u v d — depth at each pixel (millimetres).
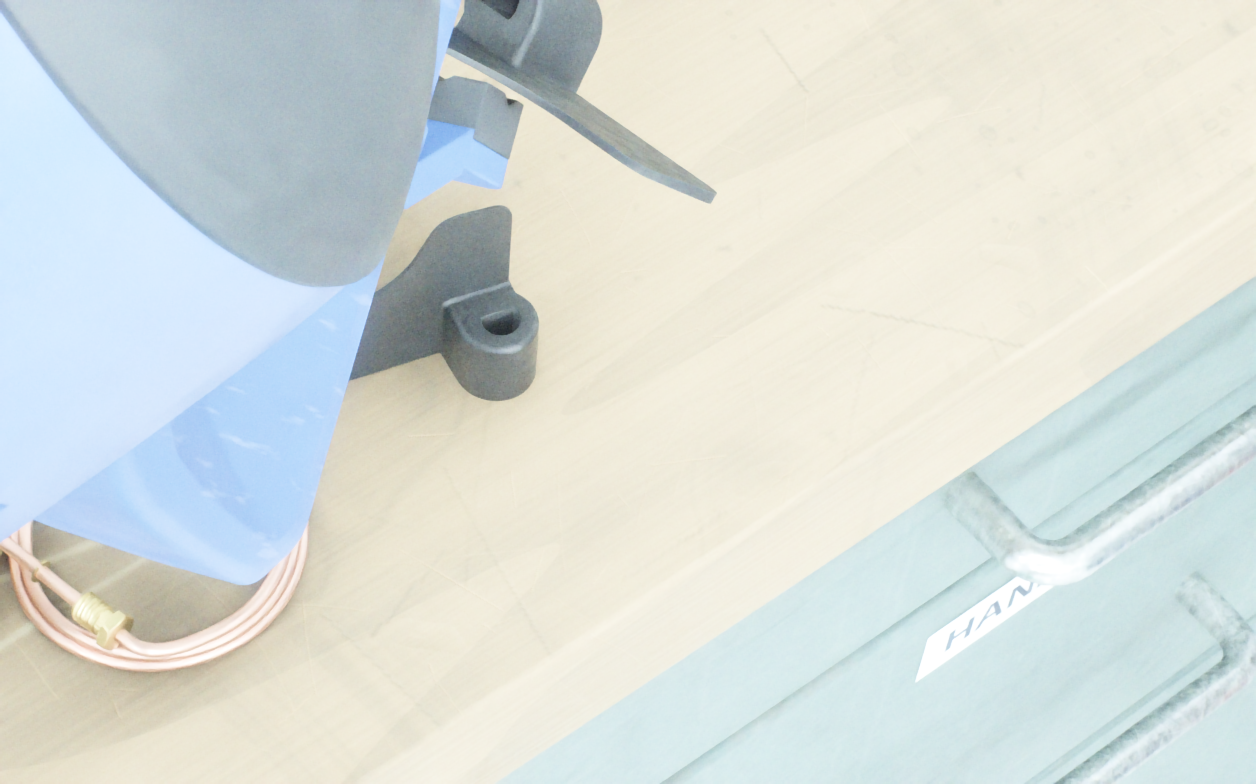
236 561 474
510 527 679
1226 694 1055
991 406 722
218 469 464
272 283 279
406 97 290
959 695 1002
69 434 284
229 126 265
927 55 757
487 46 550
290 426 483
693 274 718
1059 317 718
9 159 257
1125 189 740
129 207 263
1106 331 737
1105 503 962
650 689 826
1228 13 771
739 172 734
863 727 962
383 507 679
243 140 267
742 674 862
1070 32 764
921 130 745
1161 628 1100
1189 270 744
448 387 697
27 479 287
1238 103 756
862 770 992
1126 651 1091
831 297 717
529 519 680
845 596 871
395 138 289
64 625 652
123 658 651
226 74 264
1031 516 926
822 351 709
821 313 714
